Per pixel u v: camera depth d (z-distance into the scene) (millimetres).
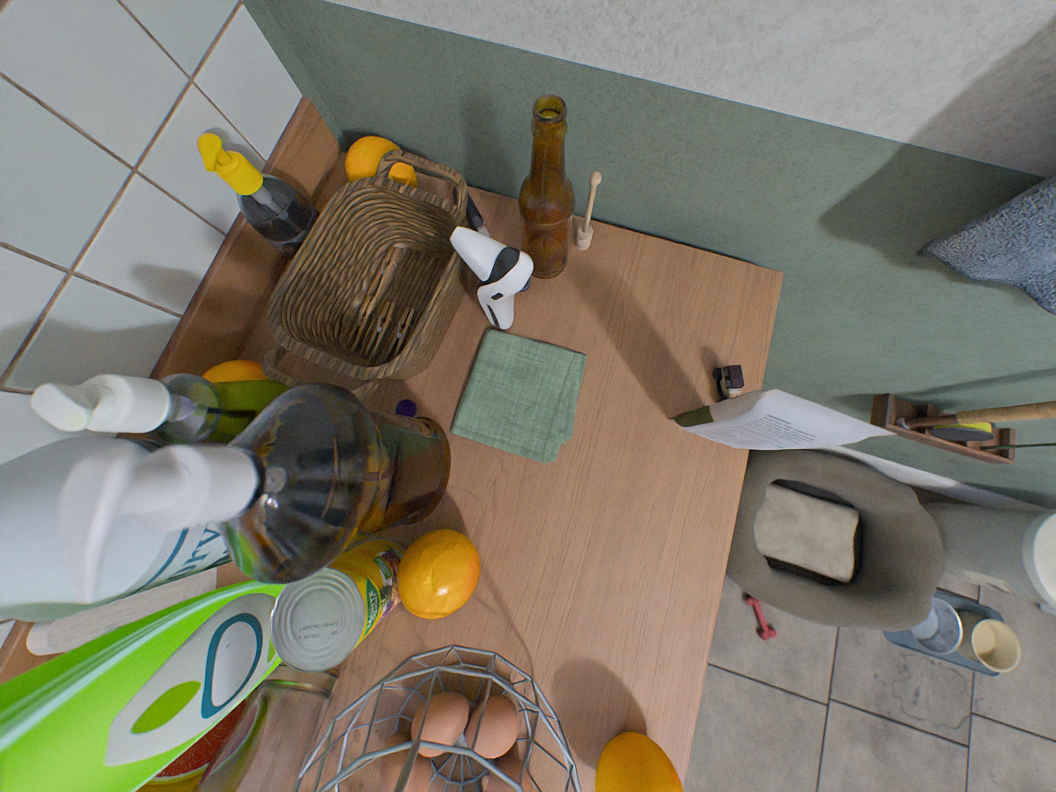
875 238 383
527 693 344
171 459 125
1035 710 1123
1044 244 257
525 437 390
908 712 1123
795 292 505
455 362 411
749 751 1104
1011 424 674
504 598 361
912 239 371
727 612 1181
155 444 227
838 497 1234
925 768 1093
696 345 414
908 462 1088
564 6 273
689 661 349
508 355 407
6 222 229
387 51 350
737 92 292
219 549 248
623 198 437
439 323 369
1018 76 235
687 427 346
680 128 335
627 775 280
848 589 1102
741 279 430
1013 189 298
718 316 421
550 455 387
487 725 302
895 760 1097
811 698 1133
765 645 1162
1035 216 247
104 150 262
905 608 997
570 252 438
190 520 122
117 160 270
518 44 308
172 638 204
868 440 1008
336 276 379
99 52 245
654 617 357
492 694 344
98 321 287
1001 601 1185
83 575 101
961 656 1150
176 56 285
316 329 372
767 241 432
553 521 375
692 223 441
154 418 201
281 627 264
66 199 251
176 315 343
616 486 382
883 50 242
